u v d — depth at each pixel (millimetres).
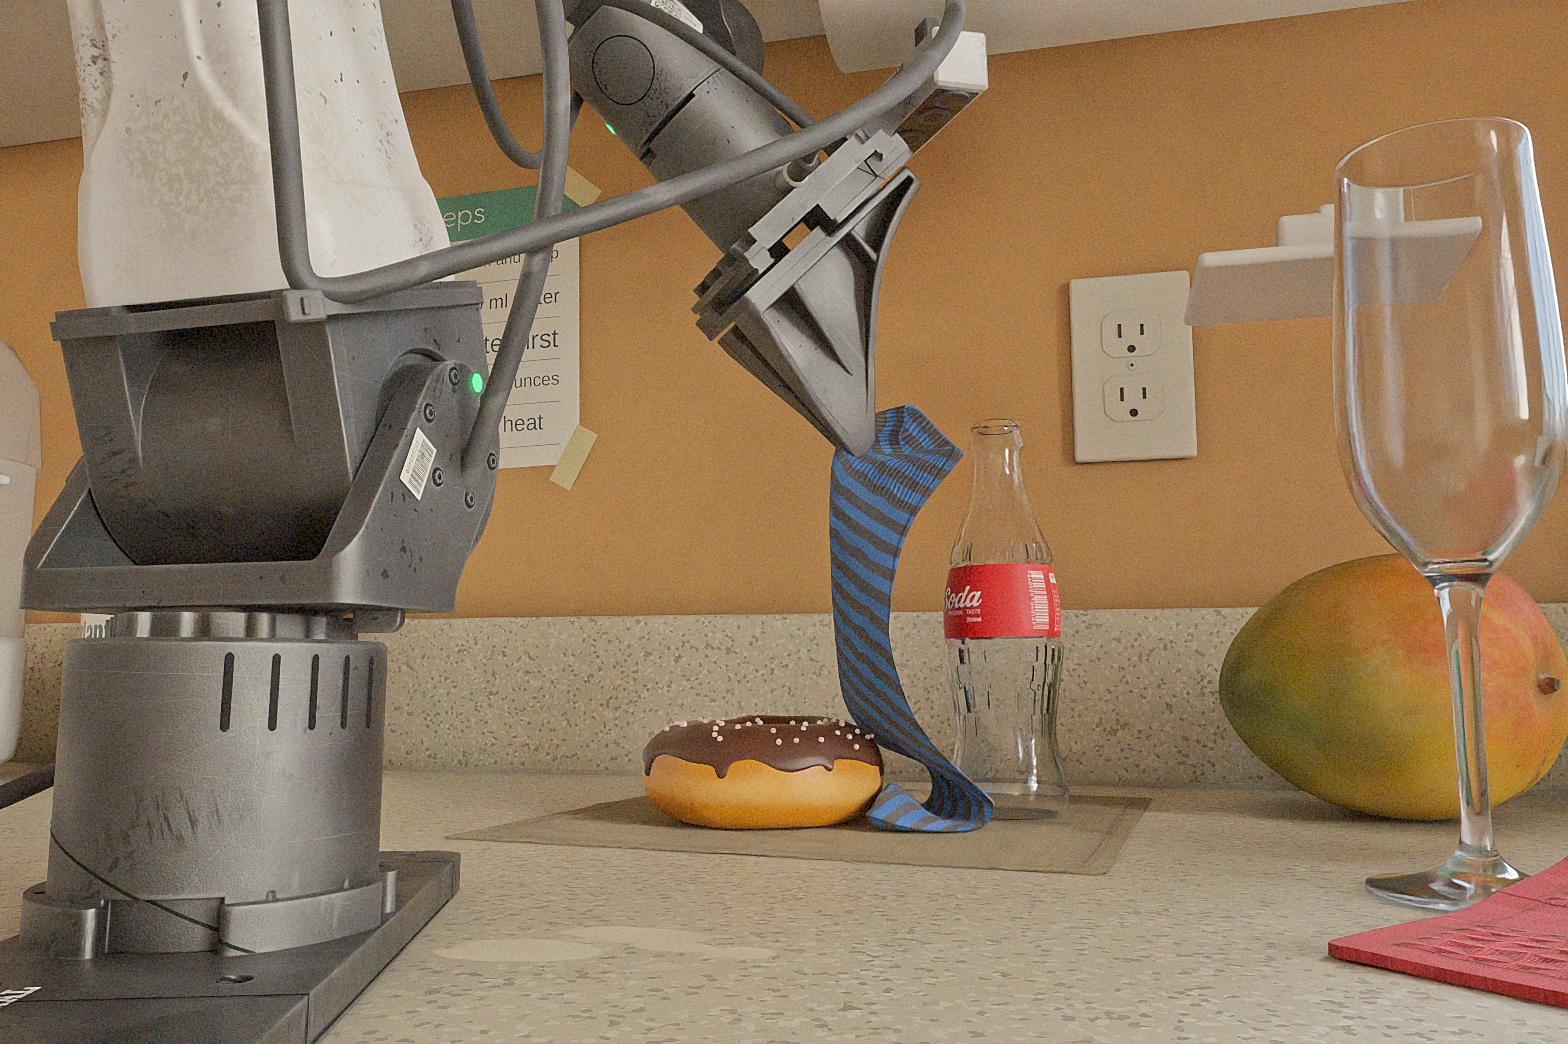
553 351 811
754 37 559
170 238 245
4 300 945
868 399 511
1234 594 687
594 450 800
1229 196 715
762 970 251
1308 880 361
